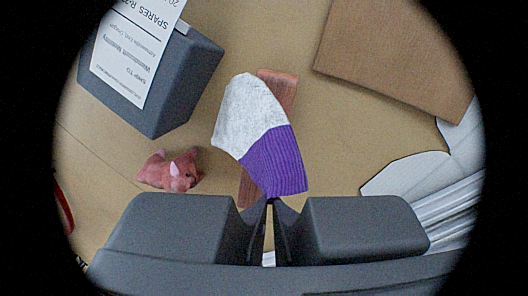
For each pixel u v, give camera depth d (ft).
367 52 0.552
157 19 0.379
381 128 0.679
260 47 0.603
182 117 0.666
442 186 0.748
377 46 0.537
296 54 0.600
